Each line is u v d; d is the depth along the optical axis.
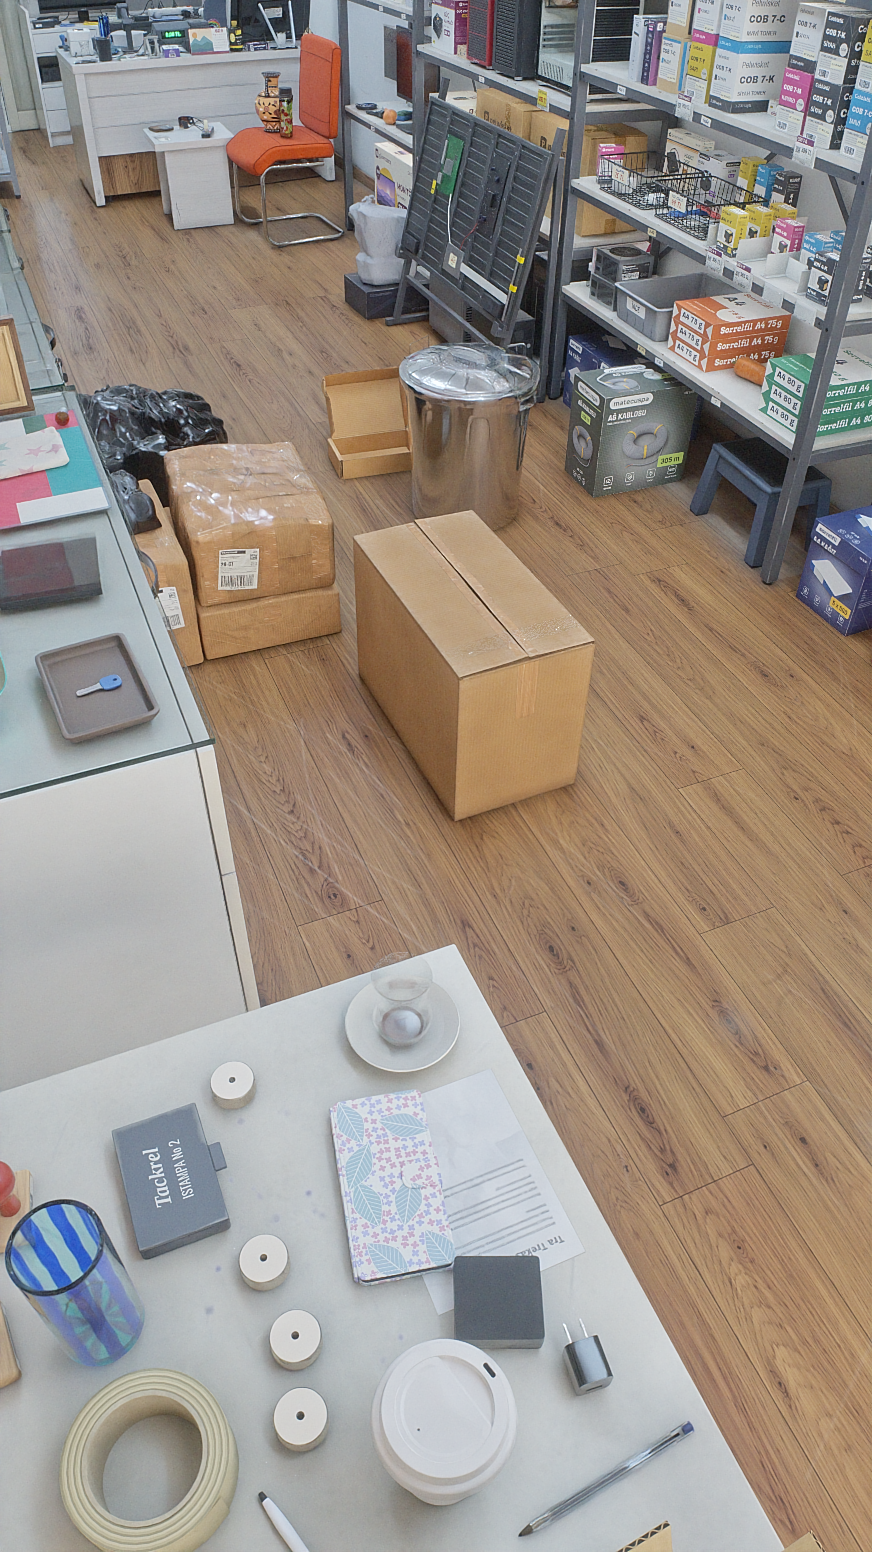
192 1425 0.721
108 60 5.539
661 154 3.388
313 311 4.735
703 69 2.797
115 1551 0.625
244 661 2.828
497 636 2.212
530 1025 2.014
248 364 4.285
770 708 2.715
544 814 2.425
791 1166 1.808
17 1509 0.679
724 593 3.100
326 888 2.256
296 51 5.824
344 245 5.452
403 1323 0.775
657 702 2.726
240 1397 0.735
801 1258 1.690
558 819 2.414
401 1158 0.855
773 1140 1.843
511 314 3.730
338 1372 0.749
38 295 4.889
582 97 3.336
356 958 2.123
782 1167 1.806
